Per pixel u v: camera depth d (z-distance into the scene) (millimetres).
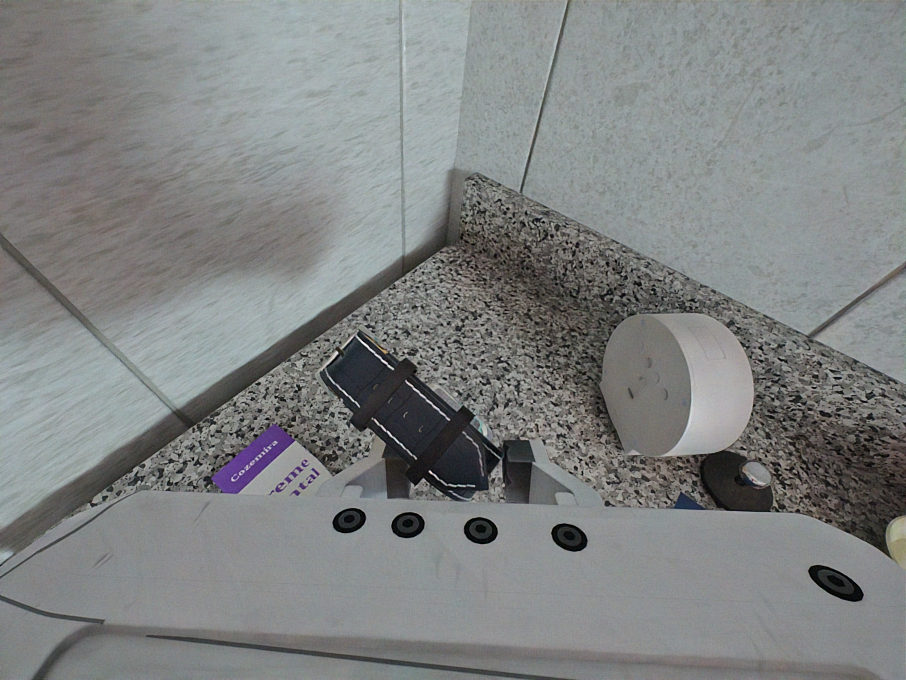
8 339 190
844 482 288
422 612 75
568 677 66
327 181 285
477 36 307
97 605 76
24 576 79
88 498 278
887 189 212
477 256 413
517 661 69
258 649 71
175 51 178
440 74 312
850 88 200
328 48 231
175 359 269
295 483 251
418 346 336
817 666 67
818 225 240
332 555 87
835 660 67
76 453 251
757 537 92
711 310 294
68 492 263
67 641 71
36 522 257
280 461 262
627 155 287
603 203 320
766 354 287
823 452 301
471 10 298
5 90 146
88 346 220
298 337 359
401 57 277
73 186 176
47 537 89
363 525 96
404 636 71
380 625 73
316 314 360
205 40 184
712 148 252
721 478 274
